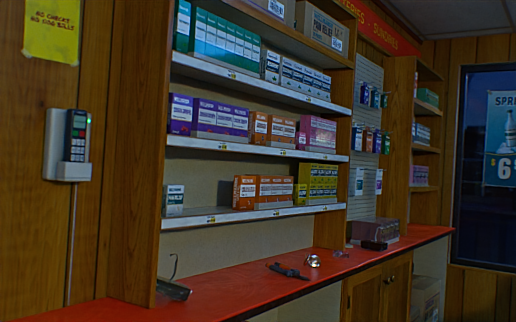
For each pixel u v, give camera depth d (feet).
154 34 4.086
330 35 6.721
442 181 11.911
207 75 4.835
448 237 11.636
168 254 4.873
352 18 7.357
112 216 4.269
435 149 11.375
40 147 3.688
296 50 6.533
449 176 11.826
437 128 11.846
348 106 7.384
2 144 3.442
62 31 3.791
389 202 9.823
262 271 5.636
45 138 3.680
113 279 4.223
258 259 6.294
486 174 11.581
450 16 10.355
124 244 4.167
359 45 8.949
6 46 3.435
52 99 3.755
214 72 4.537
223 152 5.564
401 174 9.716
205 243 5.361
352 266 6.247
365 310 6.882
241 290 4.742
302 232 7.297
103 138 4.178
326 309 6.364
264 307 4.414
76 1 3.885
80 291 4.049
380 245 7.487
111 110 4.236
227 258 5.720
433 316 11.048
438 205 11.937
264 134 5.473
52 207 3.796
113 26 4.215
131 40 4.240
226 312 4.022
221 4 4.809
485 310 11.249
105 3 4.133
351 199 8.781
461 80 11.918
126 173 4.196
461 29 11.222
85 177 3.780
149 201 4.026
